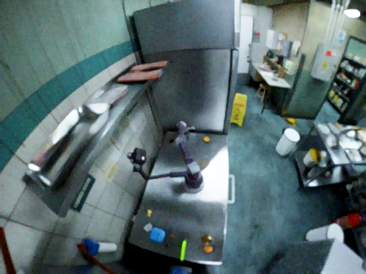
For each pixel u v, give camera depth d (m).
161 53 0.851
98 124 0.362
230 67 0.834
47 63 0.292
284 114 2.445
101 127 0.390
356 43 1.241
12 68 0.173
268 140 2.125
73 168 0.280
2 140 0.170
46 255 0.217
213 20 0.622
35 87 0.268
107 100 0.464
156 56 0.874
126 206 0.842
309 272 0.331
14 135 0.210
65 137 0.381
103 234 0.574
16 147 0.216
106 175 0.661
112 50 0.617
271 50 2.633
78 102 0.468
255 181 1.654
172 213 0.808
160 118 1.335
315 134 1.981
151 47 0.827
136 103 0.946
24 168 0.238
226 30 0.649
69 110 0.427
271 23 2.232
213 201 0.833
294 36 1.534
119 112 0.436
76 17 0.337
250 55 2.988
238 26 0.610
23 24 0.156
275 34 2.125
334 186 1.162
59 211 0.196
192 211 0.803
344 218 0.607
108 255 0.566
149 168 1.233
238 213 1.393
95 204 0.558
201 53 0.799
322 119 2.230
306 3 0.904
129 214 0.873
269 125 2.382
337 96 2.261
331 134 0.999
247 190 1.587
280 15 1.750
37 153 0.279
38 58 0.252
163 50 0.832
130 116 0.884
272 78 2.250
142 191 1.095
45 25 0.229
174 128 1.401
